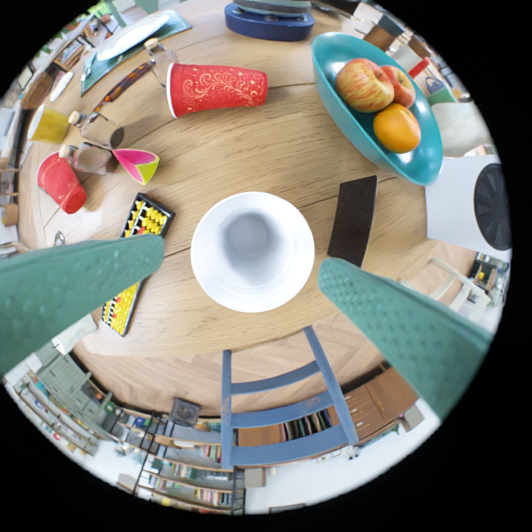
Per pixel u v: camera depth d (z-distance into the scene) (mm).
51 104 164
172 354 257
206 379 1210
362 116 168
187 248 226
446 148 109
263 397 1249
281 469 524
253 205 124
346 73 100
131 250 53
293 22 100
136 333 253
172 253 223
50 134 145
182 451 913
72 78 151
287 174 199
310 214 206
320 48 100
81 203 205
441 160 97
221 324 238
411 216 195
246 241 214
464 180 74
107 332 260
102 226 220
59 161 156
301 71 165
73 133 189
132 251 53
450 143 91
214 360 1152
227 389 417
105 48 123
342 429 171
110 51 133
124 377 1328
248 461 164
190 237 217
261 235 212
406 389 584
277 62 163
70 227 223
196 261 110
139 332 252
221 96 143
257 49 158
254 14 98
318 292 224
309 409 278
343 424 180
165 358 1182
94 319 257
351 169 192
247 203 115
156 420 1328
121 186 208
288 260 134
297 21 98
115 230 220
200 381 1221
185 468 528
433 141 104
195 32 147
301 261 116
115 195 211
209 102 150
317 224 208
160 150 198
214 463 732
